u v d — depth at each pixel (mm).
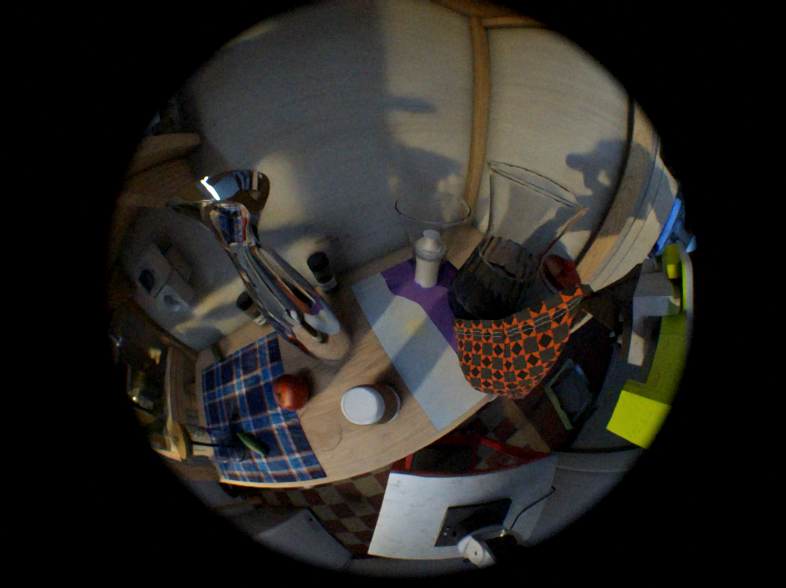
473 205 457
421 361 272
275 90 87
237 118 84
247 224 88
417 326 314
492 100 209
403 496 151
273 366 260
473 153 331
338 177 253
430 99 202
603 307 61
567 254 270
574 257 254
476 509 96
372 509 375
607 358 727
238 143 115
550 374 849
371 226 364
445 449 486
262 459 126
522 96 146
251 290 124
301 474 128
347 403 147
